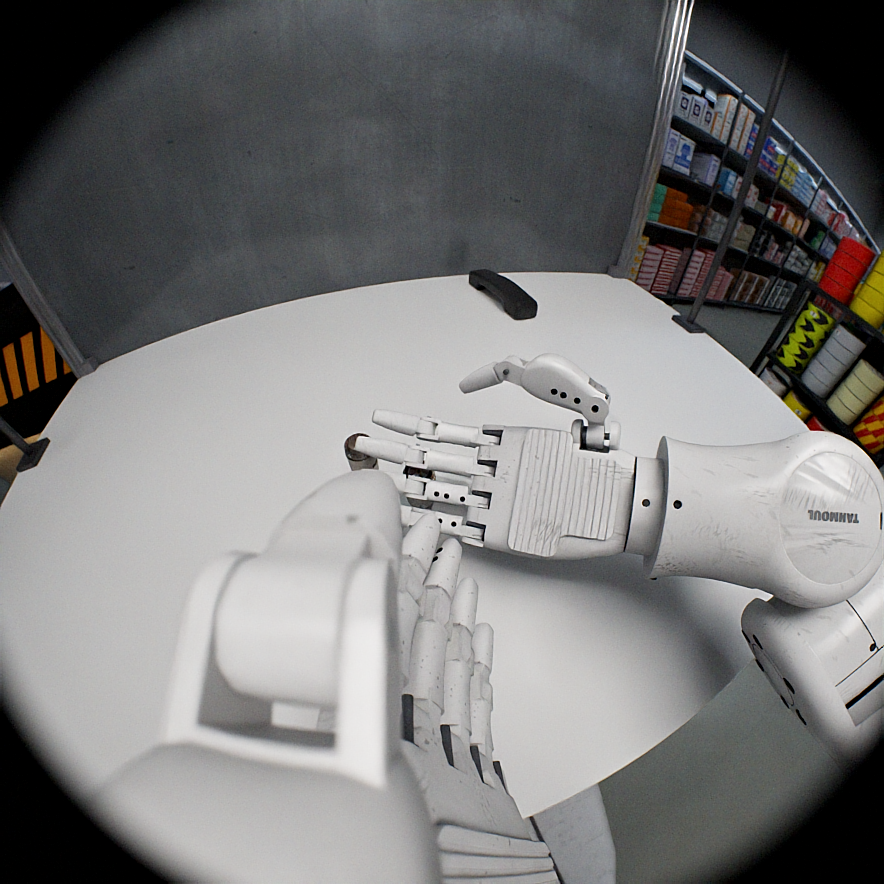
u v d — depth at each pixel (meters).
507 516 0.177
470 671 0.100
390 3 0.201
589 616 0.206
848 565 0.062
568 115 0.396
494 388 0.372
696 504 0.107
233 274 0.462
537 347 0.438
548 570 0.231
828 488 0.073
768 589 0.085
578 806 0.327
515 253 0.617
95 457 0.280
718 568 0.101
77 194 0.219
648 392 0.384
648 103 0.375
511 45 0.282
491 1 0.216
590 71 0.324
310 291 0.548
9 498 0.214
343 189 0.426
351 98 0.311
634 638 0.192
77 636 0.145
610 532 0.145
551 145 0.443
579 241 0.627
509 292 0.487
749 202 1.865
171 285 0.419
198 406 0.345
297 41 0.213
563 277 0.658
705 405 0.375
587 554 0.154
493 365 0.177
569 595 0.217
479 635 0.127
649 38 0.260
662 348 0.470
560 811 0.324
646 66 0.309
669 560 0.116
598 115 0.398
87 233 0.270
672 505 0.114
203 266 0.425
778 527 0.083
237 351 0.429
